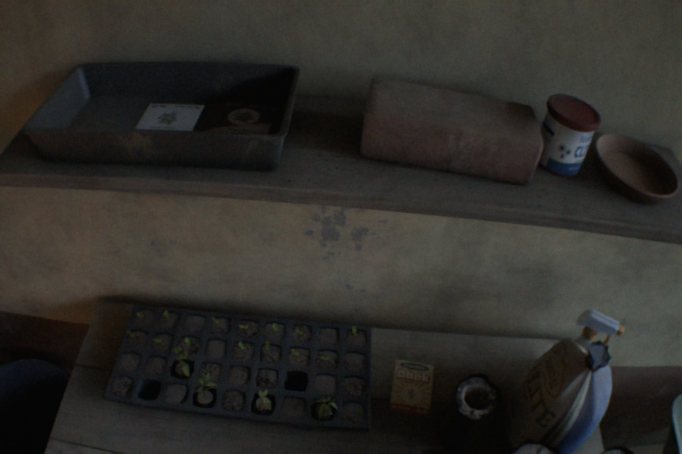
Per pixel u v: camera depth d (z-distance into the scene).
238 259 1.053
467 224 0.920
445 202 0.596
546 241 0.929
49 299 1.241
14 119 0.825
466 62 0.687
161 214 0.976
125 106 0.724
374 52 0.694
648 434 1.591
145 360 1.025
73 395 1.011
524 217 0.597
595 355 0.773
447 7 0.628
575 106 0.608
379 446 0.963
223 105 0.720
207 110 0.714
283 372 1.017
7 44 0.708
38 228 1.040
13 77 0.758
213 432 0.975
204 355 1.039
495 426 0.988
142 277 1.129
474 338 1.139
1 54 0.722
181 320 1.096
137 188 0.624
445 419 0.918
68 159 0.628
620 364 1.232
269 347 1.060
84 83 0.724
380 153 0.633
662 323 1.085
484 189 0.615
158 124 0.681
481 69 0.692
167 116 0.695
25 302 1.267
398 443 0.967
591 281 0.999
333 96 0.756
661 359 1.205
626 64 0.636
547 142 0.627
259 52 0.711
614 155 0.681
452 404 0.885
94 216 0.997
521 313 1.099
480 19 0.634
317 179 0.616
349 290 1.093
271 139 0.571
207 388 0.959
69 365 1.506
